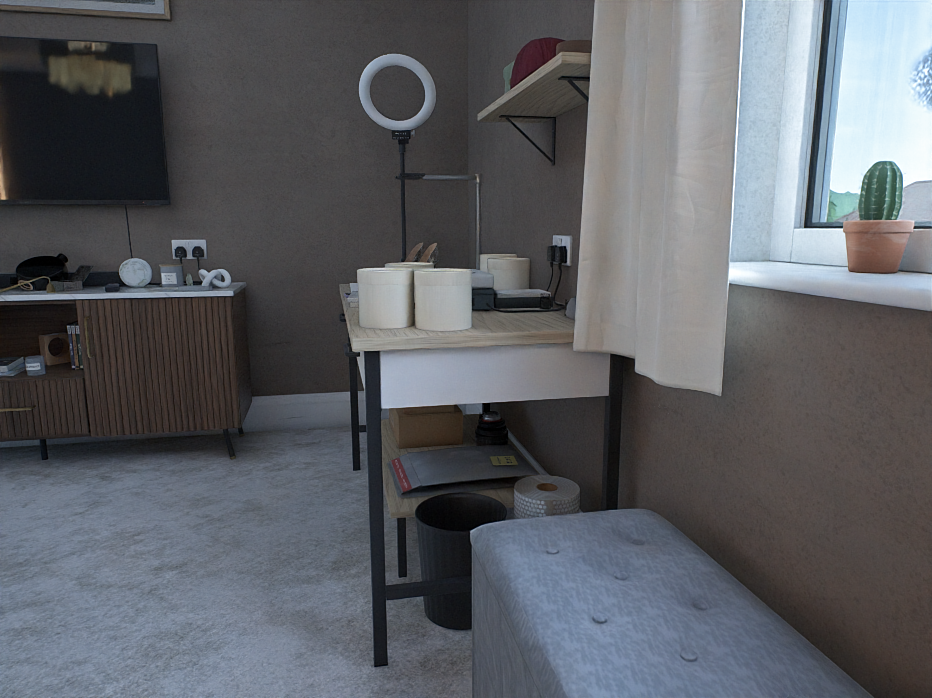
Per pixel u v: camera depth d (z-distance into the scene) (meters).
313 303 3.150
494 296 1.820
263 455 2.855
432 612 1.635
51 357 2.798
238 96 2.921
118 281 2.805
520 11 2.267
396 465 2.118
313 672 1.464
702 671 0.793
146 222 2.937
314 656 1.518
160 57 2.831
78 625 1.638
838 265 1.134
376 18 2.979
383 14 2.982
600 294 1.393
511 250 2.499
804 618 0.996
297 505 2.342
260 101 2.943
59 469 2.694
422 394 1.394
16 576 1.869
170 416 2.666
